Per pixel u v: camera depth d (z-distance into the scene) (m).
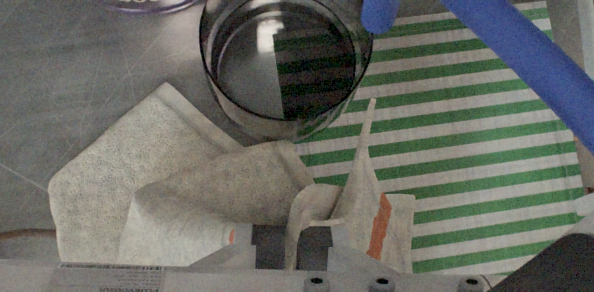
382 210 0.335
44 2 0.522
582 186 0.513
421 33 0.525
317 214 0.282
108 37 0.520
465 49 0.524
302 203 0.264
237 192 0.495
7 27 0.518
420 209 0.506
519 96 0.521
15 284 0.202
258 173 0.494
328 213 0.291
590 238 0.101
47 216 0.500
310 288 0.203
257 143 0.512
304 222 0.260
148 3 0.507
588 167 0.519
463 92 0.520
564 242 0.104
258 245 0.250
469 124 0.516
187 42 0.521
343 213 0.277
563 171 0.514
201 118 0.509
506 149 0.515
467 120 0.517
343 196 0.282
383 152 0.511
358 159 0.285
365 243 0.317
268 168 0.493
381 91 0.518
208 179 0.499
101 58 0.518
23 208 0.500
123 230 0.483
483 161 0.513
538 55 0.086
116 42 0.520
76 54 0.517
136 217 0.471
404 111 0.516
